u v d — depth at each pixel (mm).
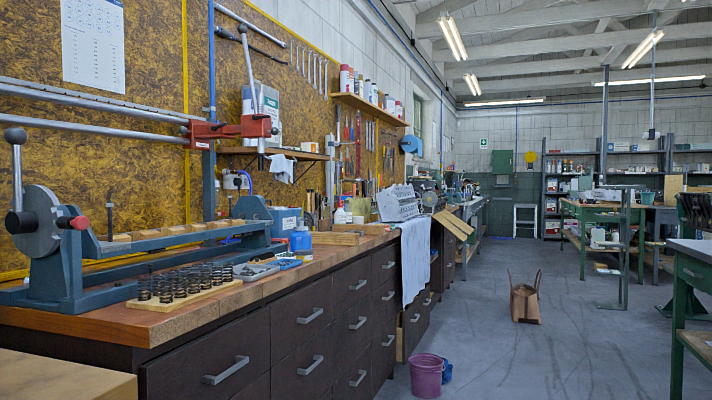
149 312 844
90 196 1329
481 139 9215
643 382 2472
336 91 3123
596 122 8465
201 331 962
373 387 2096
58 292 870
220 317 1024
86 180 1316
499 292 4503
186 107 1705
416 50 5641
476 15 6234
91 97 1230
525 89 8886
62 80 1242
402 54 4808
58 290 869
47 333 864
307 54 2684
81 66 1293
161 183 1595
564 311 3836
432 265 4138
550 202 8369
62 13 1237
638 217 4864
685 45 7957
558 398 2289
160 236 1125
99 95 1353
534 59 8839
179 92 1673
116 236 1013
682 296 2111
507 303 4093
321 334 1519
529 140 8896
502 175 9107
